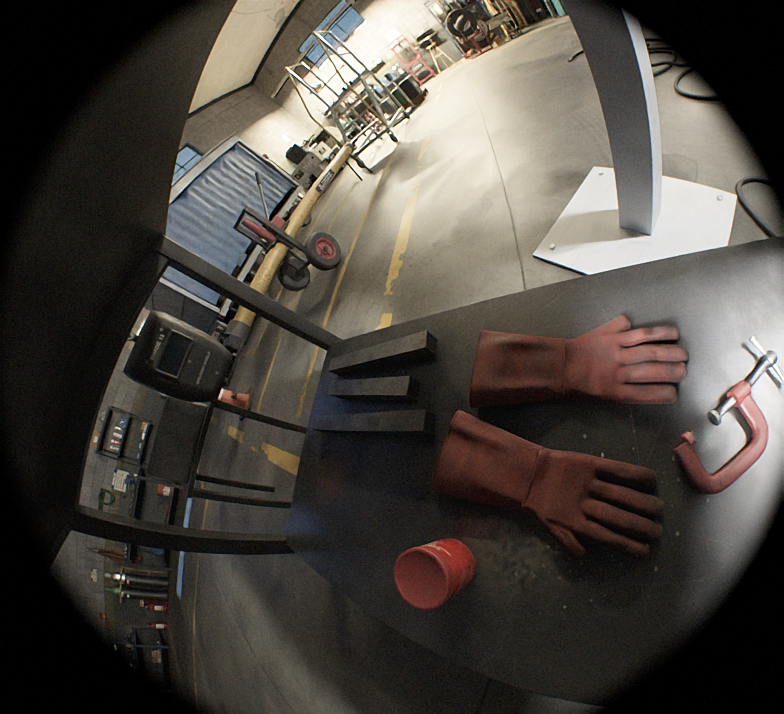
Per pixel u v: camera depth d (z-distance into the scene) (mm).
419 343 513
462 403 437
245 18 2316
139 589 2186
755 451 103
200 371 595
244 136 5405
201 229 2198
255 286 1421
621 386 262
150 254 427
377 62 4915
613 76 194
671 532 152
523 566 252
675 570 125
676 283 243
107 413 2671
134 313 398
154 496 3217
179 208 1966
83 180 112
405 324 629
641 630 110
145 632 1847
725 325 175
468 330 494
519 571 252
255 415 911
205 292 2240
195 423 739
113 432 2884
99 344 330
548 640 173
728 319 173
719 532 107
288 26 3623
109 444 2774
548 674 141
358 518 472
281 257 1587
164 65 99
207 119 4403
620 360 270
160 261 448
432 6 3115
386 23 3735
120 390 3125
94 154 105
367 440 552
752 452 106
